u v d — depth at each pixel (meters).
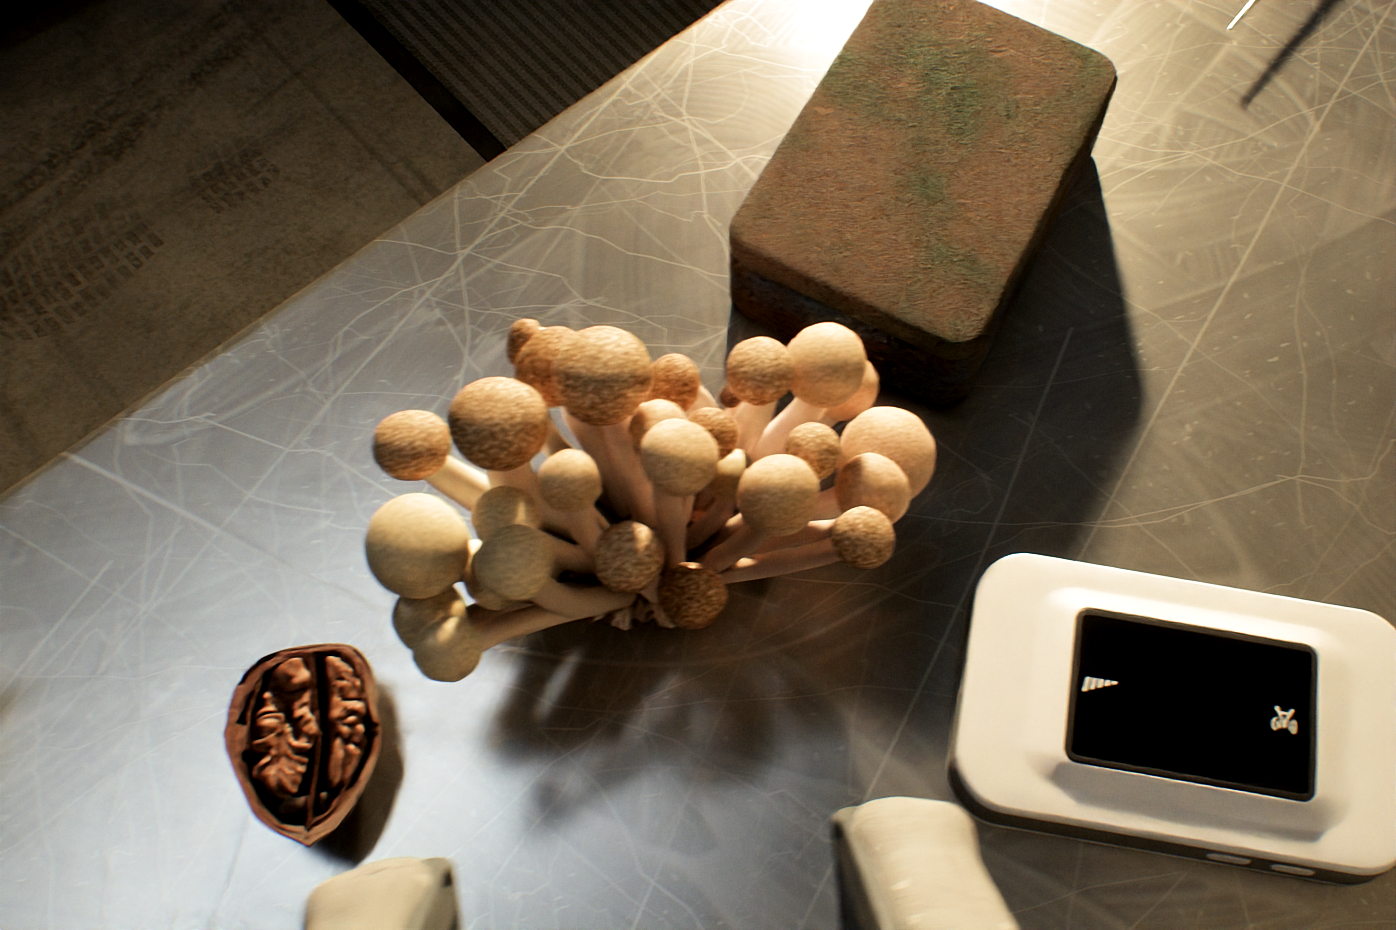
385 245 0.372
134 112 1.424
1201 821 0.308
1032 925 0.310
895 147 0.354
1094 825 0.307
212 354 0.357
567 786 0.317
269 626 0.329
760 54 0.404
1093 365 0.368
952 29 0.370
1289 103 0.407
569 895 0.308
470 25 1.483
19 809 0.309
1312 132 0.403
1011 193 0.350
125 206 1.379
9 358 1.306
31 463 1.266
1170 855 0.316
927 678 0.332
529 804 0.315
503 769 0.318
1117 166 0.394
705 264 0.375
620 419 0.264
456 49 1.470
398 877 0.137
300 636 0.328
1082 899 0.313
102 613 0.328
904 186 0.350
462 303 0.366
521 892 0.308
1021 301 0.375
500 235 0.375
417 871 0.139
